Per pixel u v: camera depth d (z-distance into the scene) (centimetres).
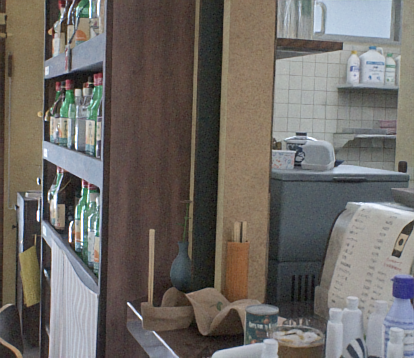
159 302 198.3
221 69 197.5
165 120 218.6
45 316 357.3
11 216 506.6
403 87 413.8
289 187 206.2
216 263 200.8
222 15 196.3
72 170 267.1
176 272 211.8
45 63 344.0
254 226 199.4
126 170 216.2
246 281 193.1
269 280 213.1
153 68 216.1
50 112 349.8
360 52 578.6
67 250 277.5
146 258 220.4
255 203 199.0
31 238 461.2
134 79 214.6
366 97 583.7
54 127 342.6
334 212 211.3
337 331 139.5
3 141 500.0
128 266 218.9
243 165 196.9
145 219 219.3
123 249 218.0
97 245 240.1
